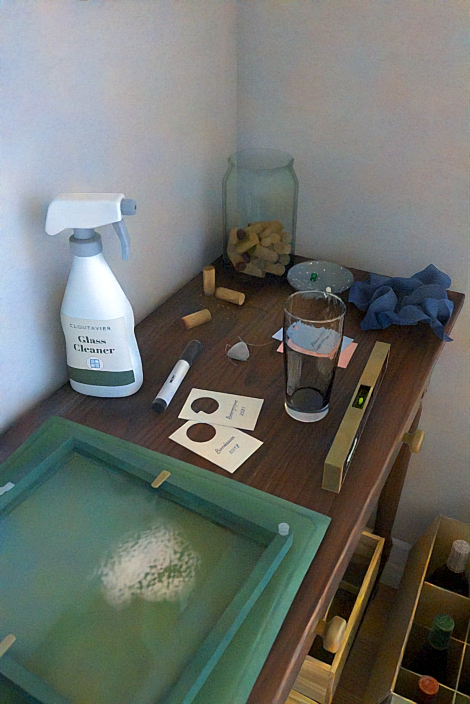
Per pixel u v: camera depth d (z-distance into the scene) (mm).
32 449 687
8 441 704
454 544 1117
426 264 998
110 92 738
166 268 957
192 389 776
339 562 574
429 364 818
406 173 939
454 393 1096
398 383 786
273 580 552
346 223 1028
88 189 750
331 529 603
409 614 1004
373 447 693
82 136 716
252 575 534
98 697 472
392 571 1379
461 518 1237
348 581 1220
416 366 814
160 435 711
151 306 949
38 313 731
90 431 709
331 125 955
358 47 880
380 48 867
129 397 766
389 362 822
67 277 759
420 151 912
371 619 1345
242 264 981
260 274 988
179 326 894
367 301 929
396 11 834
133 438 707
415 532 1318
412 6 822
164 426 723
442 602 1147
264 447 694
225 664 491
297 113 971
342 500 632
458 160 894
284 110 979
